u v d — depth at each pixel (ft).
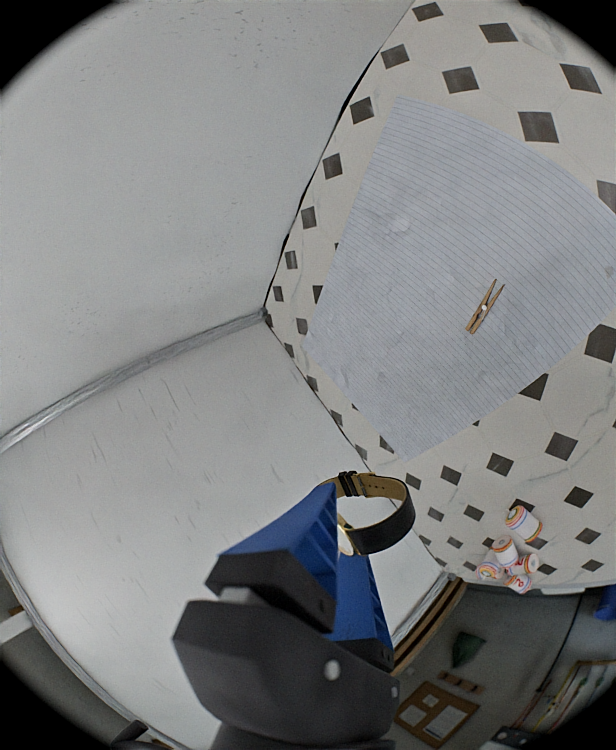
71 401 1.139
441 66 0.340
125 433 1.307
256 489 1.523
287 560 0.179
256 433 1.685
